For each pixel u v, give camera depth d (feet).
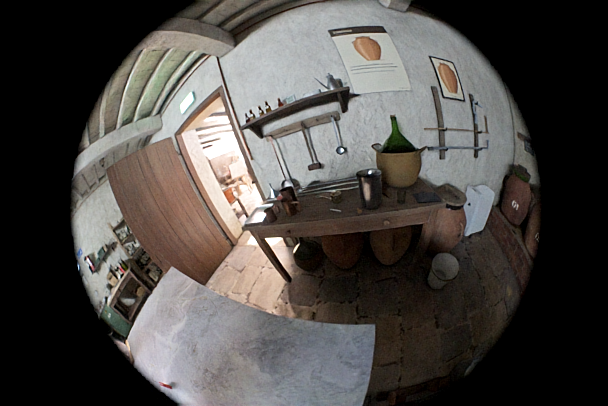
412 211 2.082
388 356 1.673
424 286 2.820
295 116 3.397
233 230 8.010
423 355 1.202
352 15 1.067
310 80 2.739
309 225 2.774
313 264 4.448
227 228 7.378
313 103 3.071
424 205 1.994
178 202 4.745
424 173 3.300
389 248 3.257
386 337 2.153
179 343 0.710
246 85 3.009
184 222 4.953
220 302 1.352
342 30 1.563
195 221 5.523
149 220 3.330
